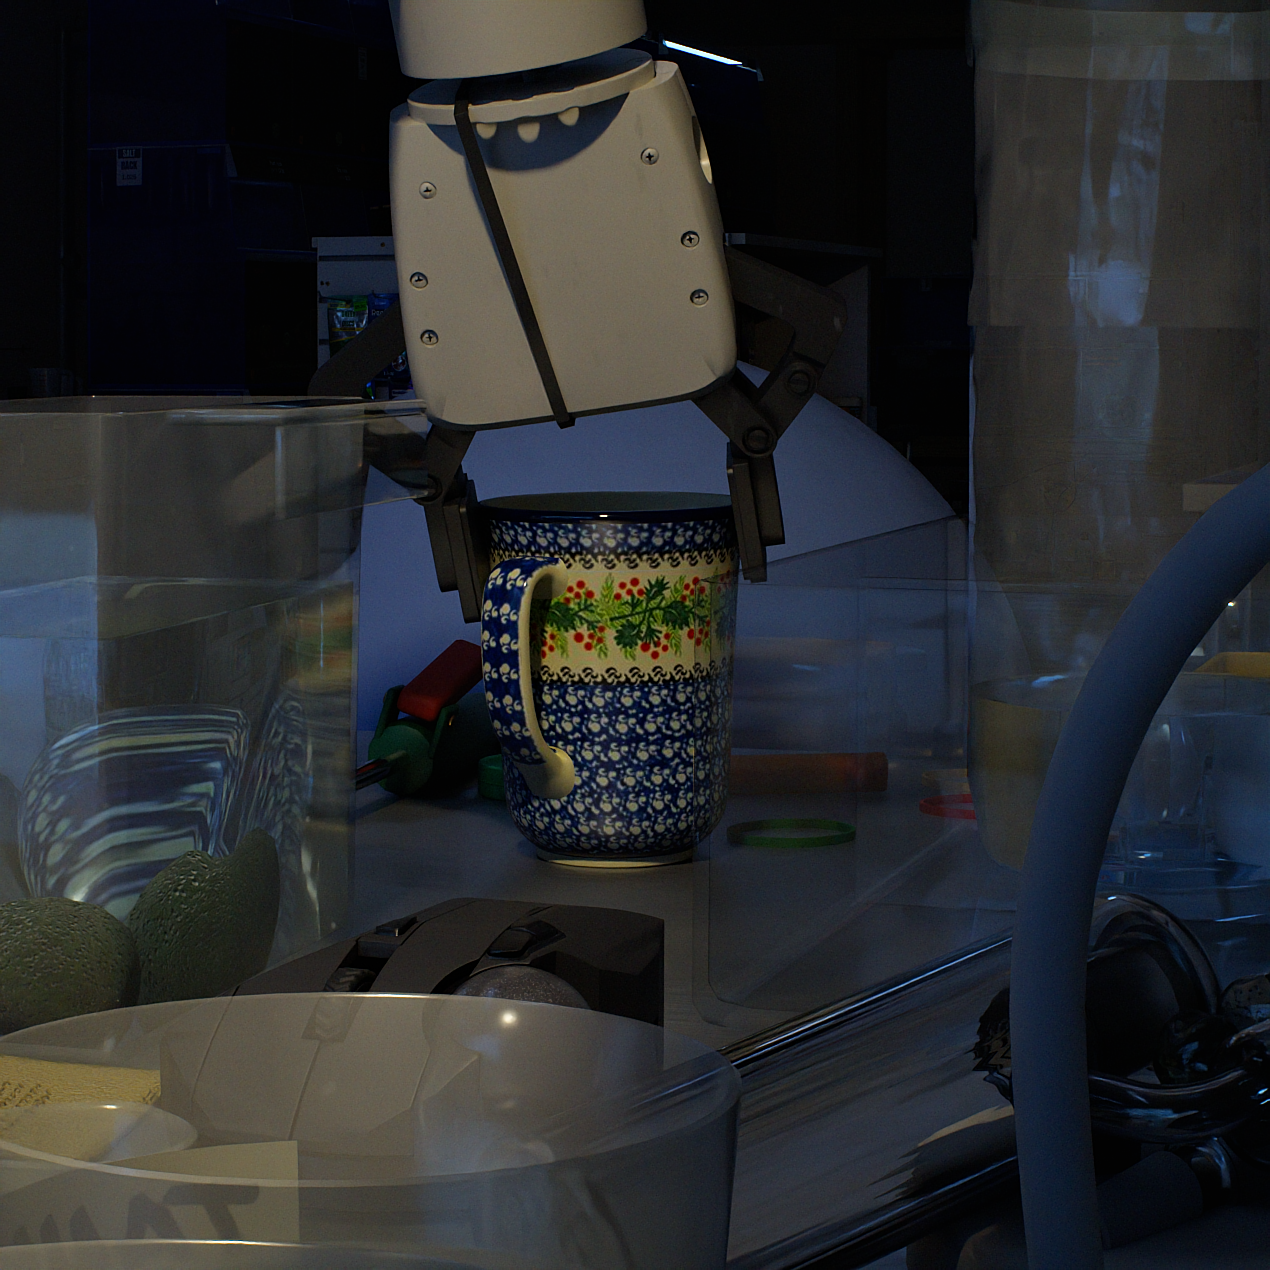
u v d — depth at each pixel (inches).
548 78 37.07
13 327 321.66
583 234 36.98
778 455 60.23
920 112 532.77
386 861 40.37
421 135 36.75
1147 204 522.24
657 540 38.85
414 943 25.13
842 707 58.01
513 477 59.16
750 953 34.48
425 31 36.04
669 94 36.76
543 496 41.75
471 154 36.21
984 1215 21.49
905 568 60.14
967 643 60.67
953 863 40.31
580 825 39.56
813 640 58.08
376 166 333.11
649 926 26.61
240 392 300.30
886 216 536.37
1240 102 510.99
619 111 36.51
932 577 60.63
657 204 36.90
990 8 617.68
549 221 36.92
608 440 59.62
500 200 36.86
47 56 325.71
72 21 304.01
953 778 47.98
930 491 63.42
